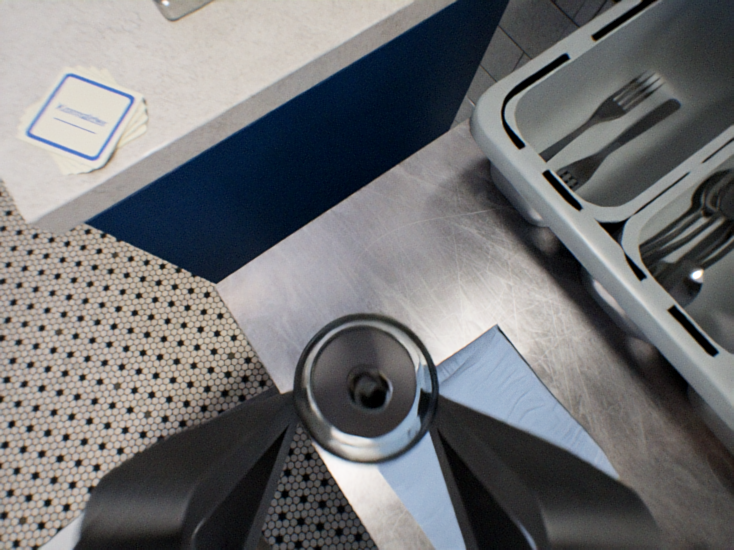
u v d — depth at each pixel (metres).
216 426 0.090
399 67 0.482
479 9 0.484
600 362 0.302
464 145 0.349
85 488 1.079
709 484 0.282
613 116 0.339
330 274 0.317
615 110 0.344
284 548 1.047
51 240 1.257
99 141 0.337
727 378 0.208
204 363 1.165
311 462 1.100
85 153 0.334
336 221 0.329
